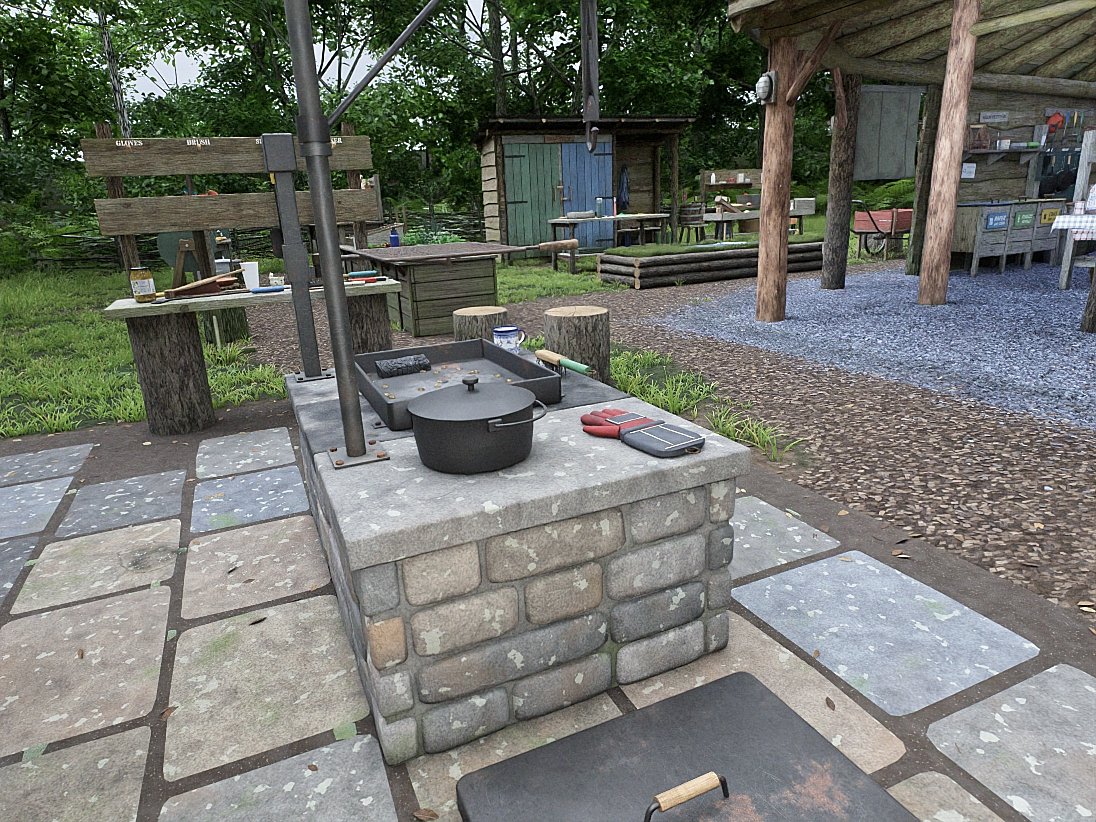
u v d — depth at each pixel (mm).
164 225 3412
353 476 1379
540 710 1388
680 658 1512
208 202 3464
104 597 1927
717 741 1255
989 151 7336
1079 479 2368
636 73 16748
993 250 7366
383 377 2118
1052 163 8022
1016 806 1146
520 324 5885
